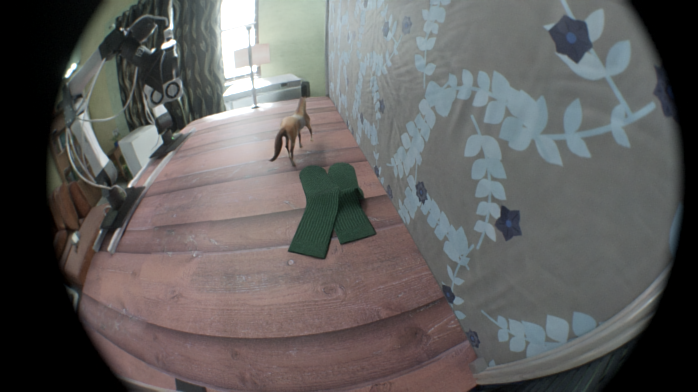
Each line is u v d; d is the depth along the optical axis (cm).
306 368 16.6
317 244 33.3
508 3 8.7
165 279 21.1
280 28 178.5
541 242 11.1
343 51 65.3
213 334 17.0
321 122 80.6
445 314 23.4
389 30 29.5
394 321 23.1
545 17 6.4
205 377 10.5
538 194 11.5
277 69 208.9
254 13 163.2
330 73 101.9
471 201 19.7
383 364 17.8
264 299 24.2
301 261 30.7
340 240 34.4
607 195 5.5
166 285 20.3
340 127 76.2
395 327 22.3
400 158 35.9
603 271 5.0
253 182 47.1
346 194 40.3
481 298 18.0
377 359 18.4
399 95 31.9
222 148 62.6
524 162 12.6
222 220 35.9
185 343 13.6
